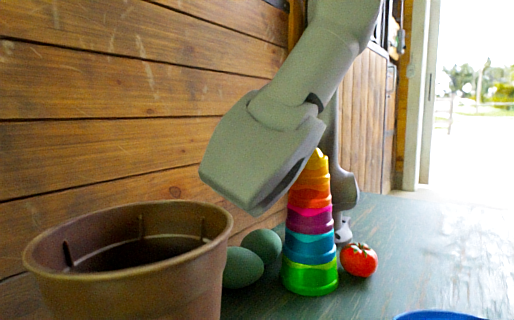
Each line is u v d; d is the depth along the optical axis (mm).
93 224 290
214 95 841
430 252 519
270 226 1141
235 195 250
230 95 897
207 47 805
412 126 2816
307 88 280
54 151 525
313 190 393
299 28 1171
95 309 183
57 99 523
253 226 1047
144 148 671
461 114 35413
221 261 240
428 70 2877
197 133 798
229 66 883
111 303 182
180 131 751
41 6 493
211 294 235
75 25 537
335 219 560
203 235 314
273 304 385
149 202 325
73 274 176
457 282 427
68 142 542
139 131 657
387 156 2741
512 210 2302
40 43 501
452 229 619
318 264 398
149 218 325
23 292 503
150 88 672
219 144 265
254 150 257
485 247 535
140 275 179
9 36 463
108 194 610
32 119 497
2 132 464
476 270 458
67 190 550
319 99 290
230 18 871
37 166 505
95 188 588
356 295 401
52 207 529
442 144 6973
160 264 185
